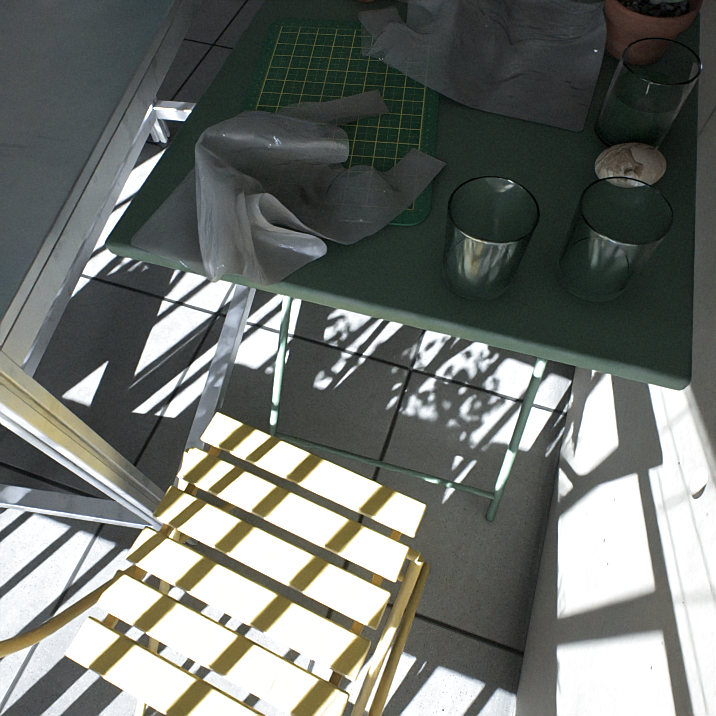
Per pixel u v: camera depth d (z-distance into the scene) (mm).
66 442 640
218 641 645
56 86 678
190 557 690
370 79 719
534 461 1210
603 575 744
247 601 665
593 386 1092
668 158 645
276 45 758
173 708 614
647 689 539
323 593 667
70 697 1015
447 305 554
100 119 648
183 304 1425
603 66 728
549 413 1263
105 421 1275
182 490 732
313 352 1351
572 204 614
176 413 1281
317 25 778
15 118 652
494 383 1301
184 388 1311
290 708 612
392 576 675
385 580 1100
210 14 2038
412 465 1211
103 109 656
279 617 656
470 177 637
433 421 1259
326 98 703
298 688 621
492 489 1182
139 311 1418
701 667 460
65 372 1338
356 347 1355
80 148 625
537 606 1035
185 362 1344
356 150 657
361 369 1326
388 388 1300
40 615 1082
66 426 643
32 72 693
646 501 672
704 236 732
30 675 1033
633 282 563
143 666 634
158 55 743
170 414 1280
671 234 591
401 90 707
